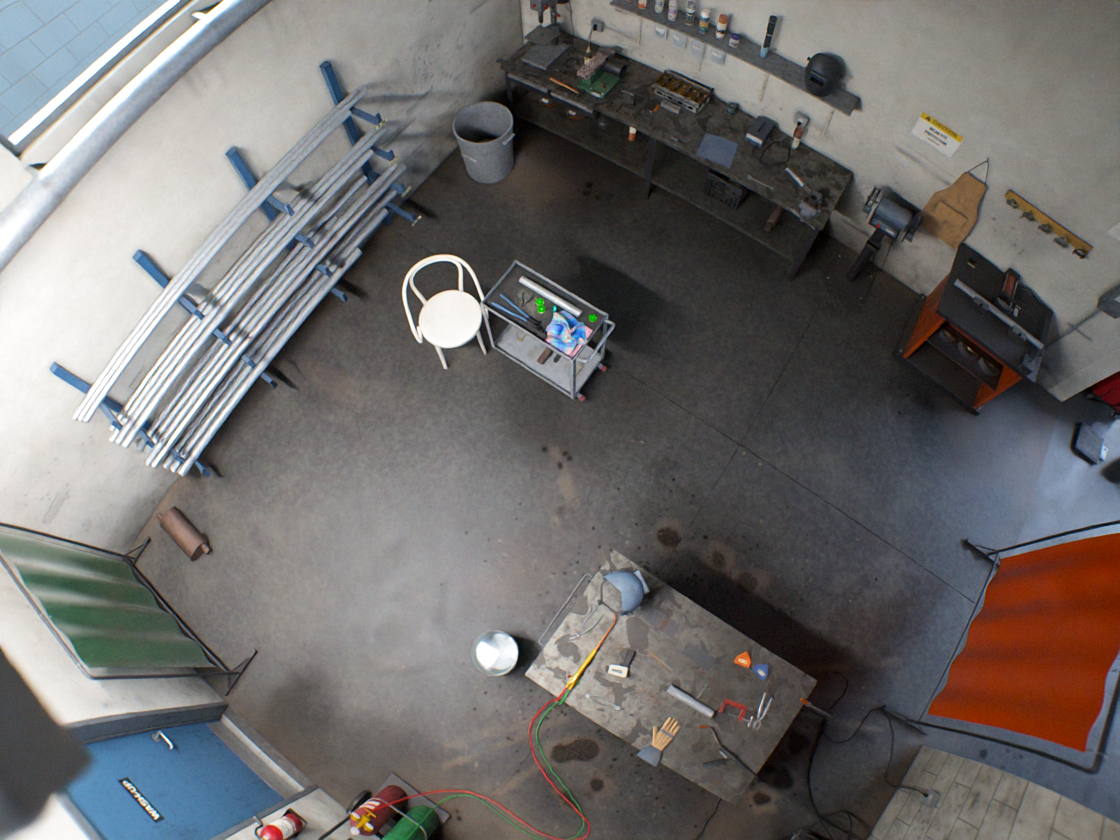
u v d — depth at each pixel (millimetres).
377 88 4483
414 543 4694
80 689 2887
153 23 2610
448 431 4975
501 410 5016
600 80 4983
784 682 3462
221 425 5068
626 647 3588
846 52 3744
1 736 830
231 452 4984
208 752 3633
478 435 4956
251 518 4792
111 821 2420
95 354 3478
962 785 3235
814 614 4386
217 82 3190
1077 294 3878
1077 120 2972
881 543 4529
